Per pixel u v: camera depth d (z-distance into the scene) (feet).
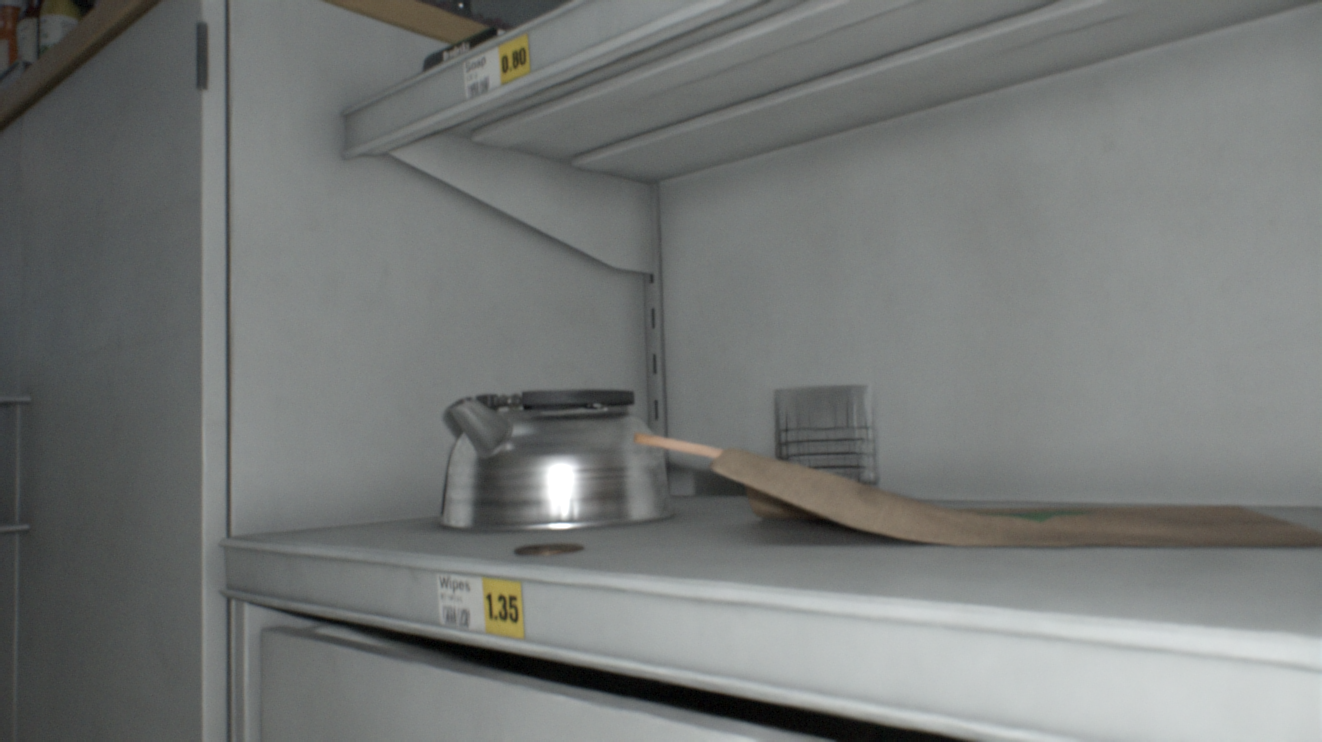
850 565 1.439
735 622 1.278
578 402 2.312
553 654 1.494
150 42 2.587
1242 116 2.248
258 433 2.387
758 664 1.254
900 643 1.118
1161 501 2.339
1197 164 2.308
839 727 2.542
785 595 1.217
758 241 3.170
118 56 2.744
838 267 2.963
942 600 1.120
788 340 3.079
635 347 3.423
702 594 1.298
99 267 2.796
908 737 2.607
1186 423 2.307
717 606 1.297
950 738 2.527
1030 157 2.577
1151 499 2.354
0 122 3.470
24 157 3.317
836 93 2.516
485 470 2.256
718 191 3.289
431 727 1.817
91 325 2.826
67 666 2.877
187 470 2.348
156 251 2.517
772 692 1.217
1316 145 2.149
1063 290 2.509
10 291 3.381
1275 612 0.985
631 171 3.298
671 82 2.398
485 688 1.713
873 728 2.529
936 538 1.651
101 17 2.761
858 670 1.156
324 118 2.584
